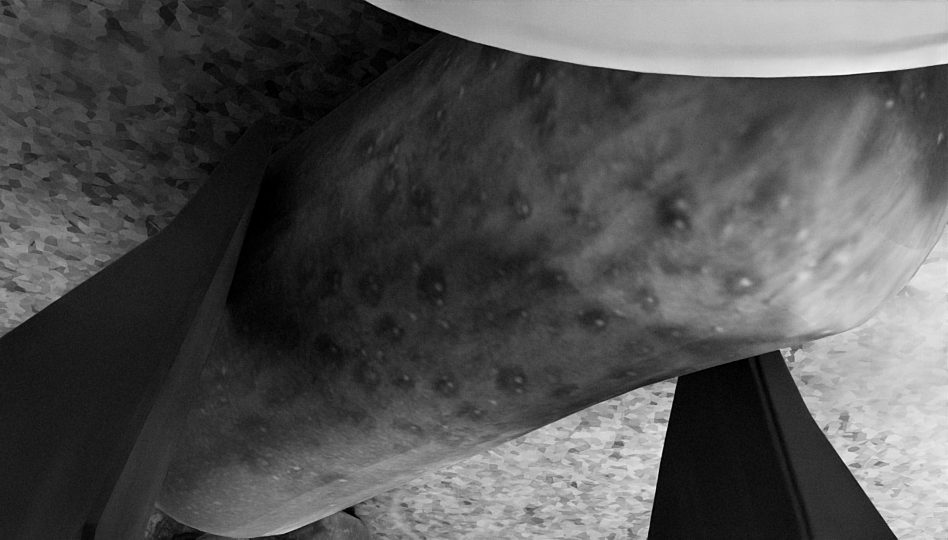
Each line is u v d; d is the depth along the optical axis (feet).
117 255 0.708
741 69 0.188
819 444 0.459
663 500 0.536
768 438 0.457
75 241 0.700
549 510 0.943
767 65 0.187
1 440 0.332
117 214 0.676
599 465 0.874
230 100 0.592
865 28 0.181
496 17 0.201
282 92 0.584
